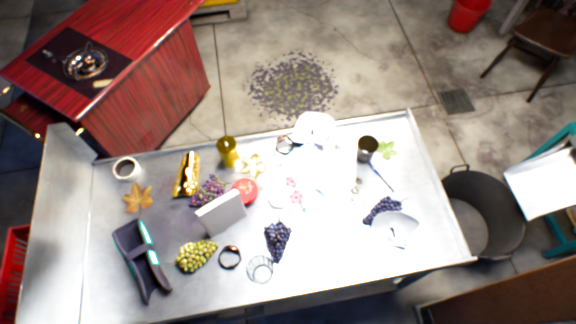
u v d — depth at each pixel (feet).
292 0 10.452
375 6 10.295
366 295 5.946
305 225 4.265
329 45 9.586
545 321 3.267
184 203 4.413
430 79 8.998
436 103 8.668
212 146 4.796
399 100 8.697
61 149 3.987
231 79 9.061
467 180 6.911
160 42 6.043
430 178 4.541
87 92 5.478
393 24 9.940
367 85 8.926
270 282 3.961
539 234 7.100
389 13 10.151
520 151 7.994
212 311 3.639
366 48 9.521
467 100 8.671
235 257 4.094
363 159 4.553
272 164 4.658
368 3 10.358
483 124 8.344
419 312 6.267
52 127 3.858
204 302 3.869
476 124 8.346
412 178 4.544
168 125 7.616
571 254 6.909
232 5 9.697
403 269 4.013
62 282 3.610
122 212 4.366
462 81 8.957
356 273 3.998
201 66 7.673
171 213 4.353
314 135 4.766
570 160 5.574
